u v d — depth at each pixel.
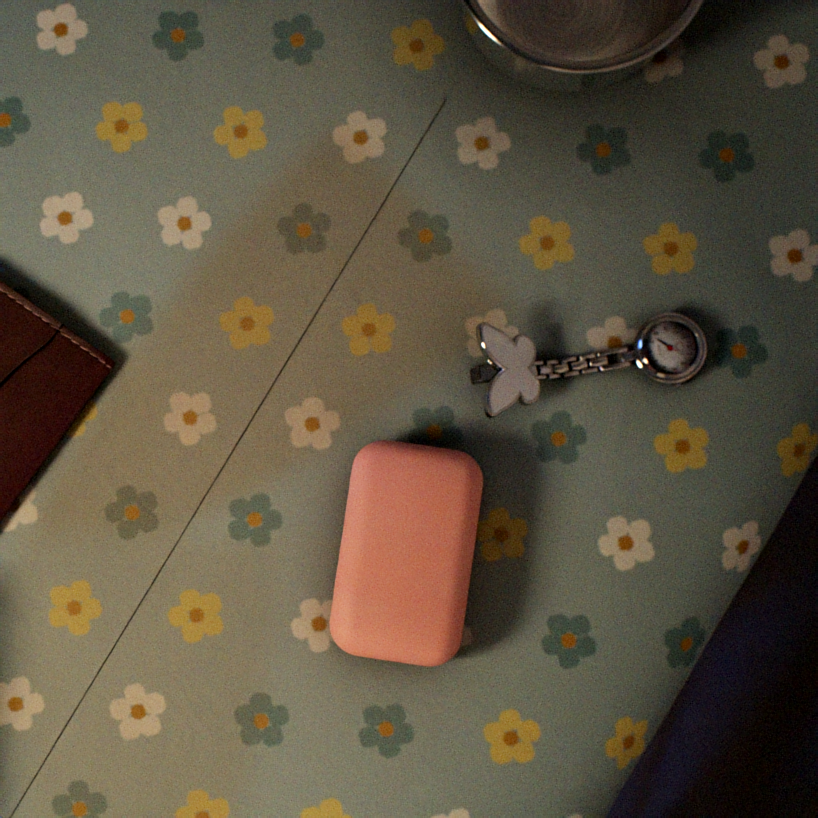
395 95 0.879
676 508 0.850
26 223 0.882
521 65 0.837
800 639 1.205
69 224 0.881
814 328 0.856
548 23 0.877
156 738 0.852
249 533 0.860
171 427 0.867
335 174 0.876
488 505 0.855
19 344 0.867
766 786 1.072
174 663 0.855
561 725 0.843
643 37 0.867
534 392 0.849
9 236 0.882
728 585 0.850
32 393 0.866
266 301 0.871
